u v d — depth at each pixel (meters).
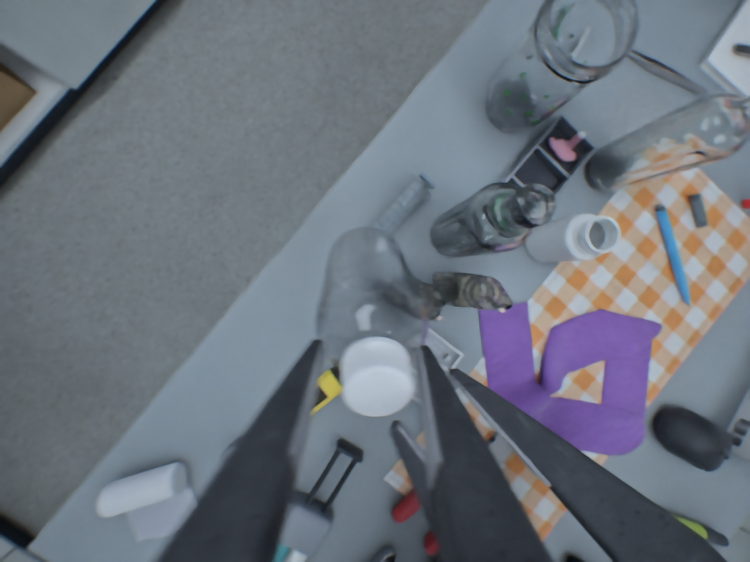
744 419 0.377
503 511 0.080
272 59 1.146
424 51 1.193
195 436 0.332
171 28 1.113
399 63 1.186
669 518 0.107
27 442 1.118
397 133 0.340
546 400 0.338
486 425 0.358
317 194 1.176
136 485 0.304
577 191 0.360
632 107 0.362
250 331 0.333
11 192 1.086
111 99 1.104
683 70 0.366
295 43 1.151
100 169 1.108
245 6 1.132
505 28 0.346
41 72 0.975
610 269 0.366
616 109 0.360
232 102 1.139
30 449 1.119
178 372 0.328
